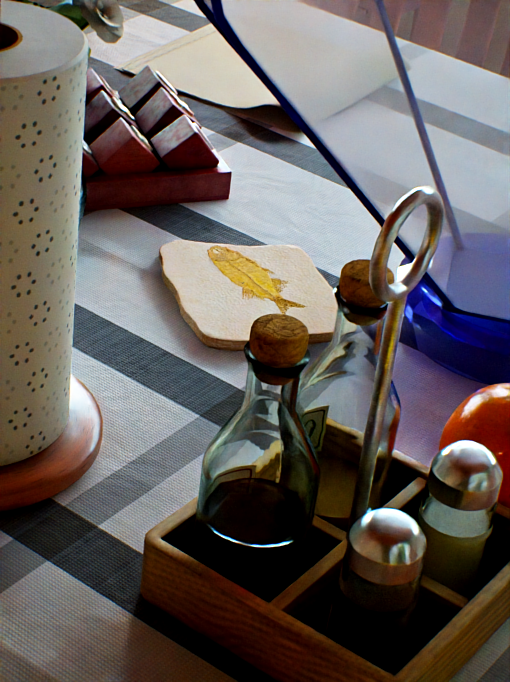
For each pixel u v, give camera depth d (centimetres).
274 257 106.1
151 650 73.9
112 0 95.2
